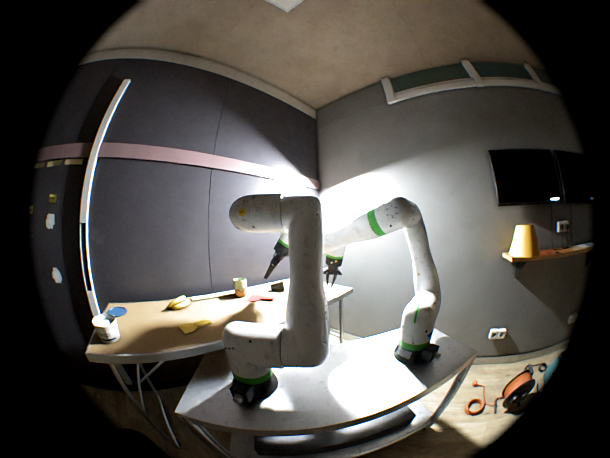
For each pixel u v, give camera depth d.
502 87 0.492
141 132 0.673
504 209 0.733
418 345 0.458
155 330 0.431
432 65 0.929
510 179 0.645
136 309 0.521
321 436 0.378
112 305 0.439
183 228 0.952
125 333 0.314
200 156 1.014
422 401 0.592
